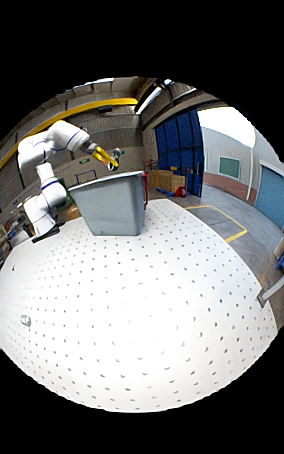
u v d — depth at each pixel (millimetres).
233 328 115
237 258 271
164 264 322
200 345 120
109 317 215
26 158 123
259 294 125
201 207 2514
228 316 146
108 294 266
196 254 330
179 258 335
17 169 2956
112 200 333
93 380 65
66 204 4474
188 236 409
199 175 2683
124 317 213
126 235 457
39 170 382
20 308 185
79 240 492
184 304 215
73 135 168
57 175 5515
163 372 88
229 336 101
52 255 429
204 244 360
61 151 231
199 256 321
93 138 4518
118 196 317
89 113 2494
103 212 380
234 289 195
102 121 3512
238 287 196
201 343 124
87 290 279
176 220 518
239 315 130
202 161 2199
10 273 345
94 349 144
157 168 5508
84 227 594
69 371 69
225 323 136
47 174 439
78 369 85
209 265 285
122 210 359
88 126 3539
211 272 264
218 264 278
